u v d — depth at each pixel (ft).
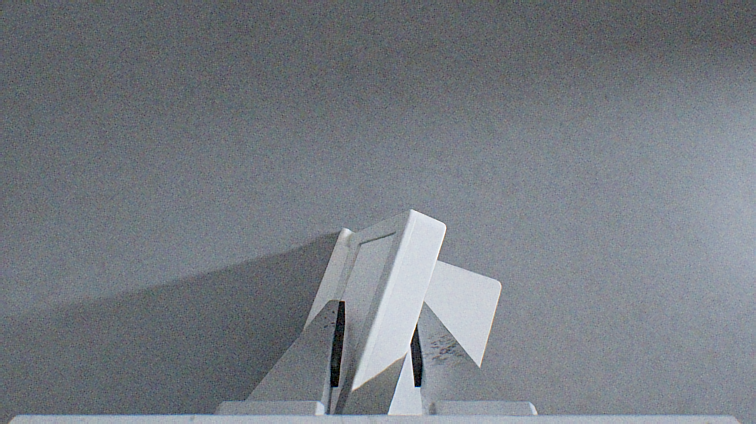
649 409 0.607
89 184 0.726
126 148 0.742
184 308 0.666
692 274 0.654
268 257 0.683
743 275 0.651
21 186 0.729
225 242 0.692
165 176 0.726
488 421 0.261
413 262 0.431
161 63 0.786
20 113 0.767
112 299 0.673
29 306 0.674
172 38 0.799
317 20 0.799
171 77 0.777
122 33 0.806
